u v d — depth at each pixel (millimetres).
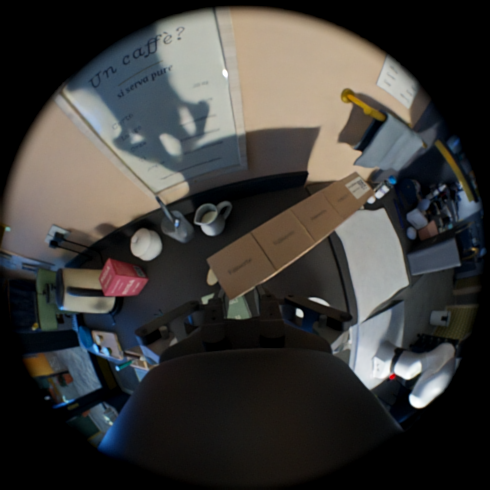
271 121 175
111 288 230
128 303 336
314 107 138
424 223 232
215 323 65
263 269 127
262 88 110
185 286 333
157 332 63
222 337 50
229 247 135
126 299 339
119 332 313
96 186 173
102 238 341
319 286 301
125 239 394
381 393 554
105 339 302
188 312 90
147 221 351
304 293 302
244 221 360
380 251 294
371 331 367
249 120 170
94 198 196
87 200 186
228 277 128
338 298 287
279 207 361
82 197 170
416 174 247
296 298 98
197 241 359
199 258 347
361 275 288
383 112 66
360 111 117
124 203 264
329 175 347
